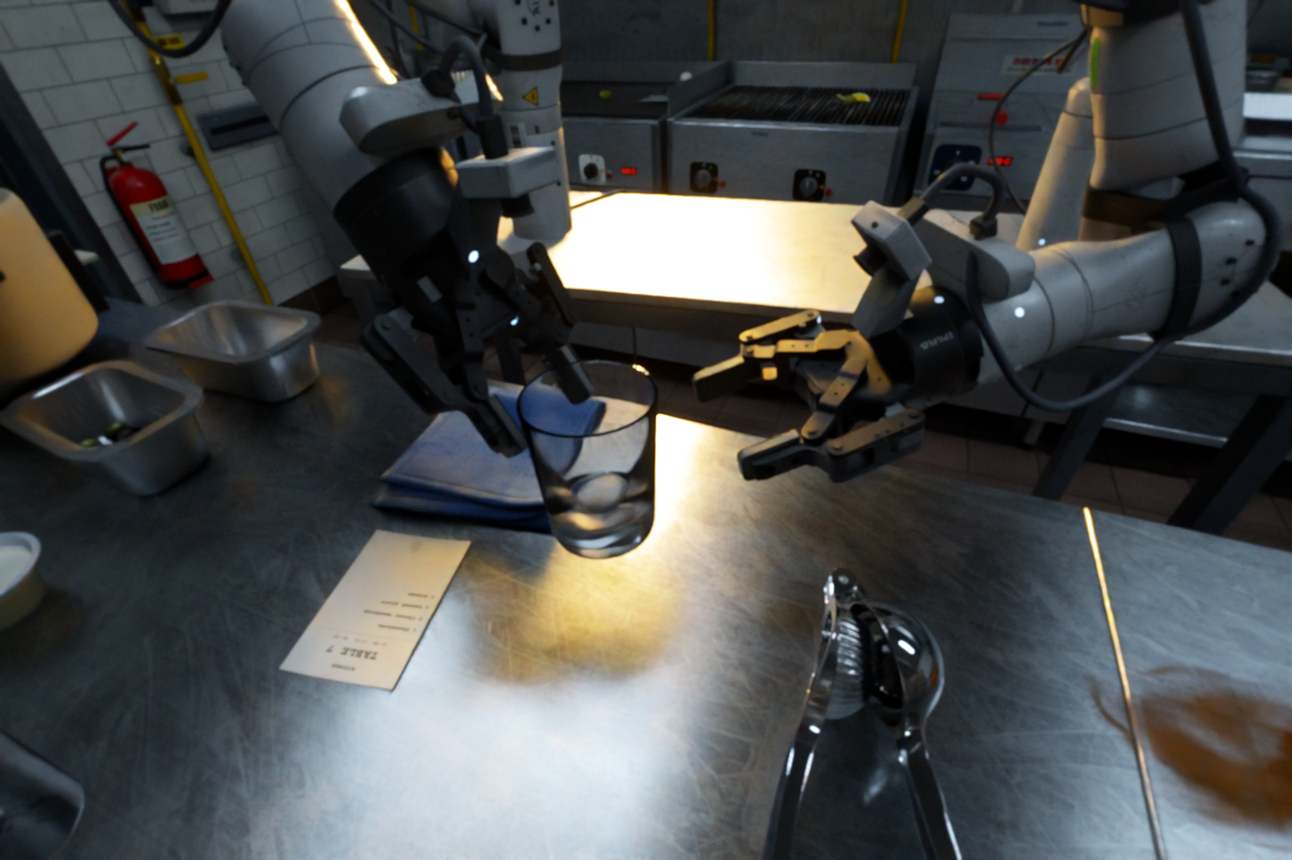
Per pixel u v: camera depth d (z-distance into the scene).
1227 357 0.576
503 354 1.281
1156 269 0.351
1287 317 0.610
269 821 0.305
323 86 0.296
